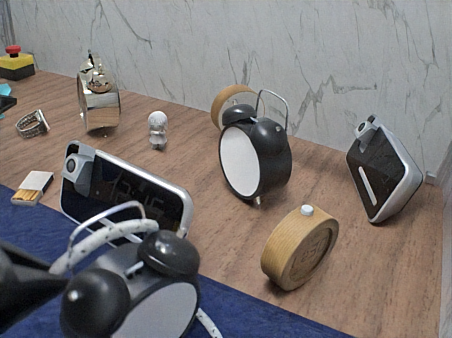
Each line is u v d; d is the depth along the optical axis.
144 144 0.697
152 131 0.659
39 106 0.796
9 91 0.833
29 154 0.635
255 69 0.740
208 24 0.728
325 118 0.734
